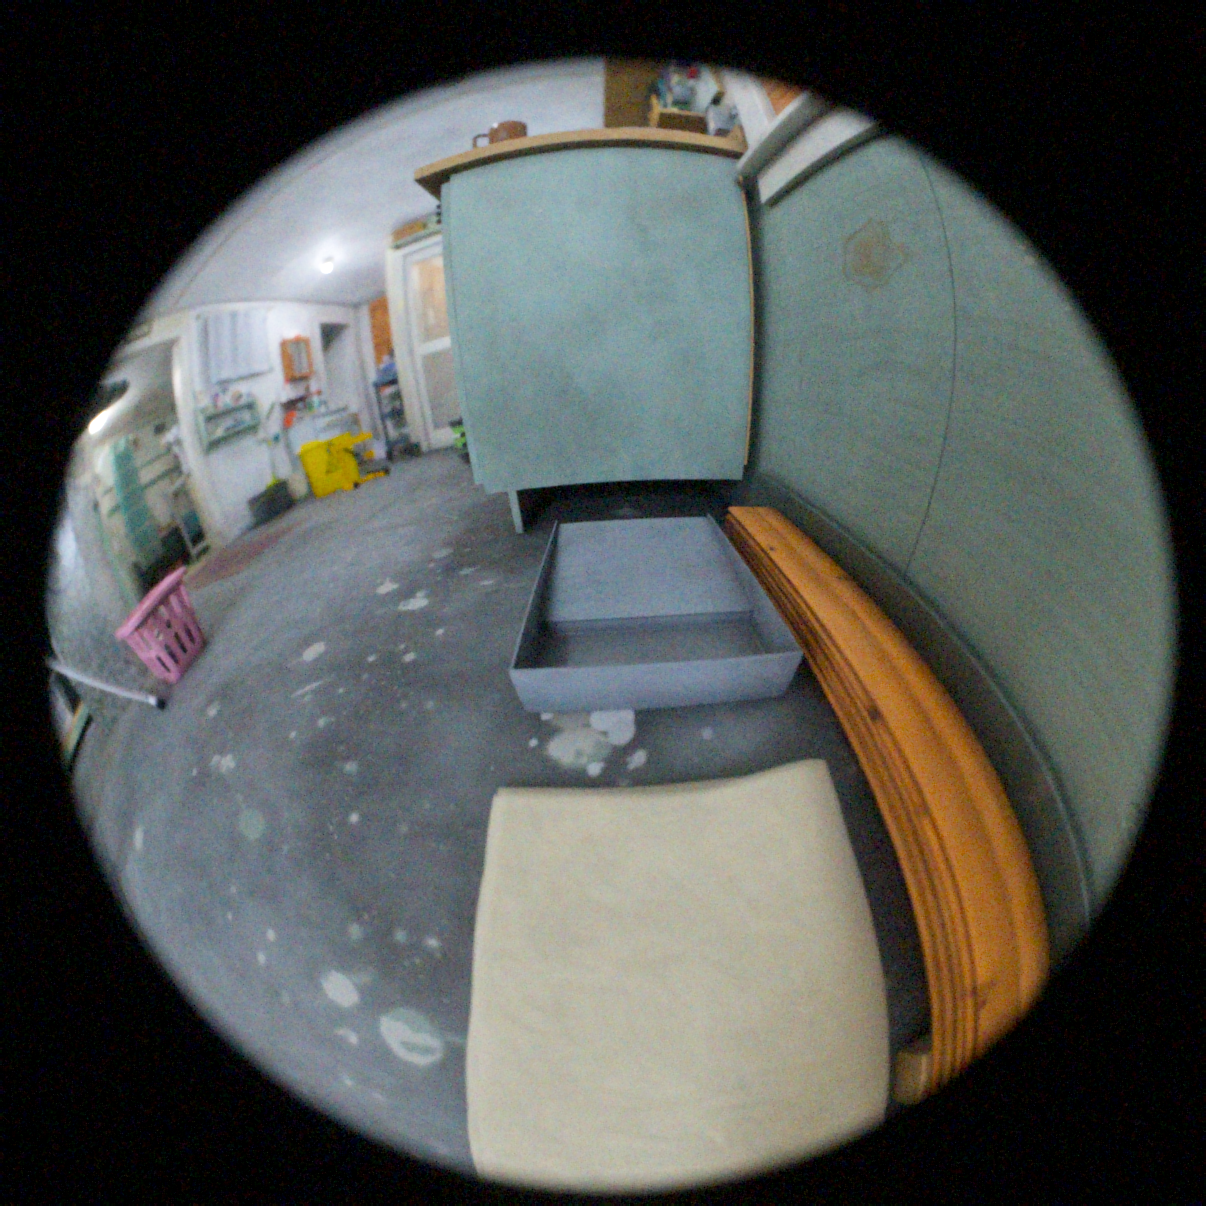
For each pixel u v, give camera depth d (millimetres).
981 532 162
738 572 448
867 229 115
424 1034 90
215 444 1175
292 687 366
